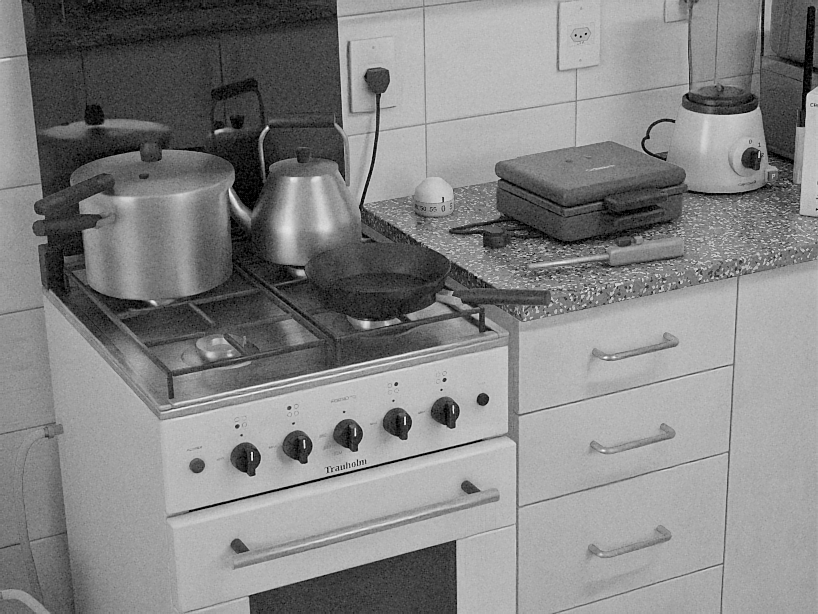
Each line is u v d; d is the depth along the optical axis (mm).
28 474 2815
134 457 2384
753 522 2855
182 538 2286
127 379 2344
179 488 2286
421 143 2957
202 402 2263
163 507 2300
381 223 2865
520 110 3027
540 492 2627
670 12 3093
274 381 2303
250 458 2281
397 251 2578
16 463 2727
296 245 2608
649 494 2730
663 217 2782
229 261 2571
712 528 2817
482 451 2470
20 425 2782
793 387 2800
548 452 2610
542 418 2584
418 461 2441
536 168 2789
